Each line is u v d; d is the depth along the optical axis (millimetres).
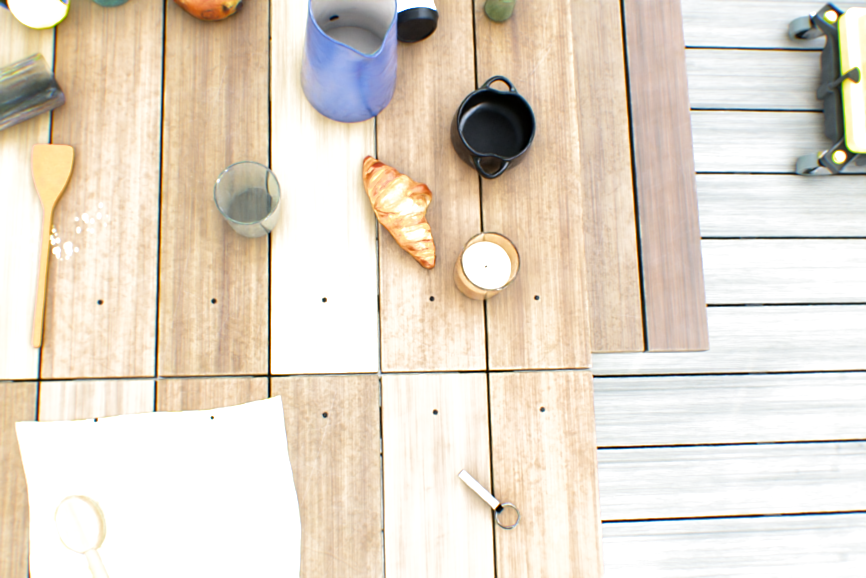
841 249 2046
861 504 1946
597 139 1542
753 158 2062
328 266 1160
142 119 1168
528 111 1173
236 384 1121
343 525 1106
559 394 1163
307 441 1118
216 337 1129
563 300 1186
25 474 1076
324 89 1122
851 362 2001
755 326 1991
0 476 1073
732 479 1924
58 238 1129
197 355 1122
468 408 1147
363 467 1120
